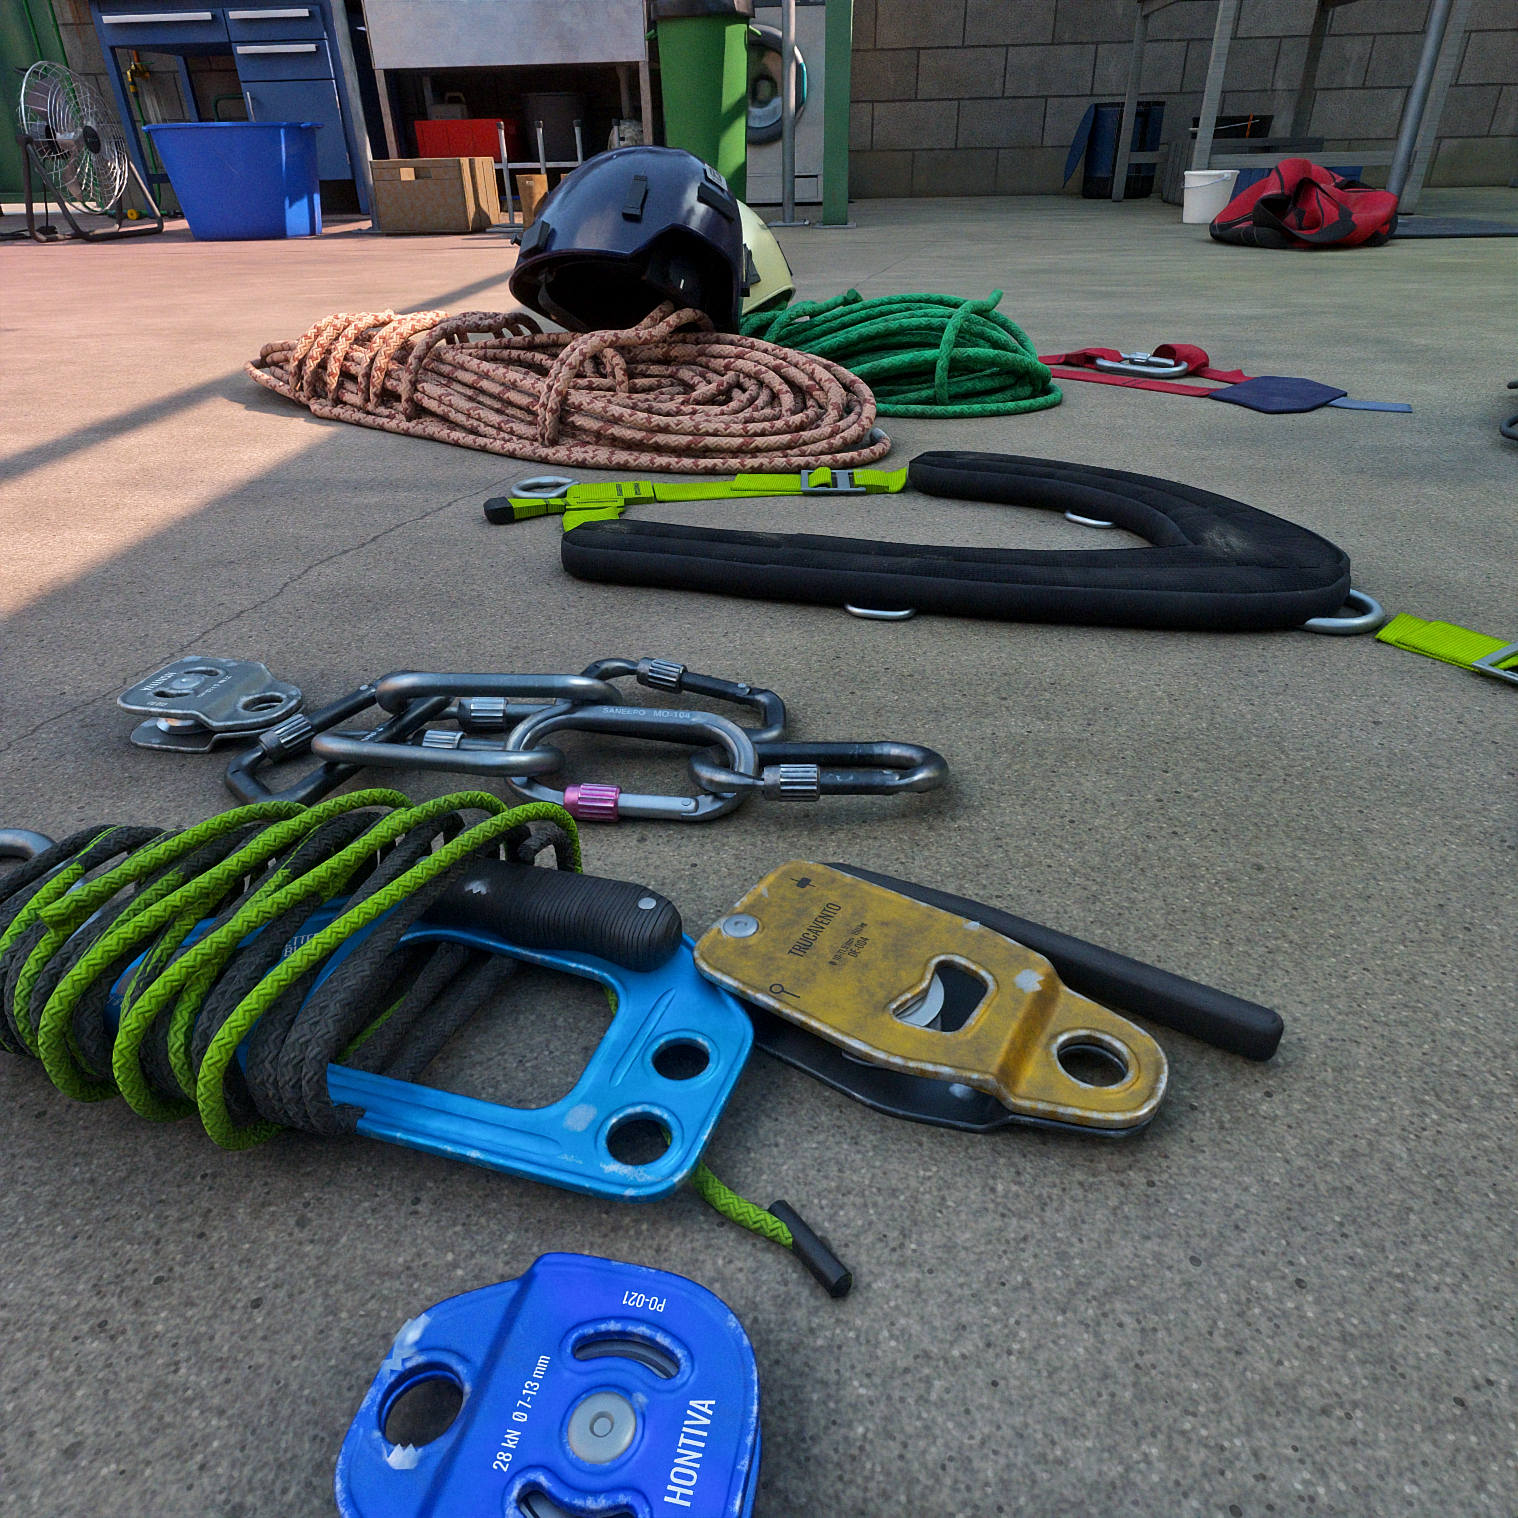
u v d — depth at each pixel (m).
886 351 1.092
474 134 4.633
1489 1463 0.216
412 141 5.126
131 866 0.309
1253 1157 0.281
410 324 1.042
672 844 0.413
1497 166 4.802
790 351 0.954
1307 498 0.786
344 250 3.006
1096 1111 0.277
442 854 0.309
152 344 1.556
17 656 0.583
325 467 0.923
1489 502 0.768
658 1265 0.258
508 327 1.134
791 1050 0.314
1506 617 0.587
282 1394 0.233
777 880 0.356
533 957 0.335
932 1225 0.266
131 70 4.971
